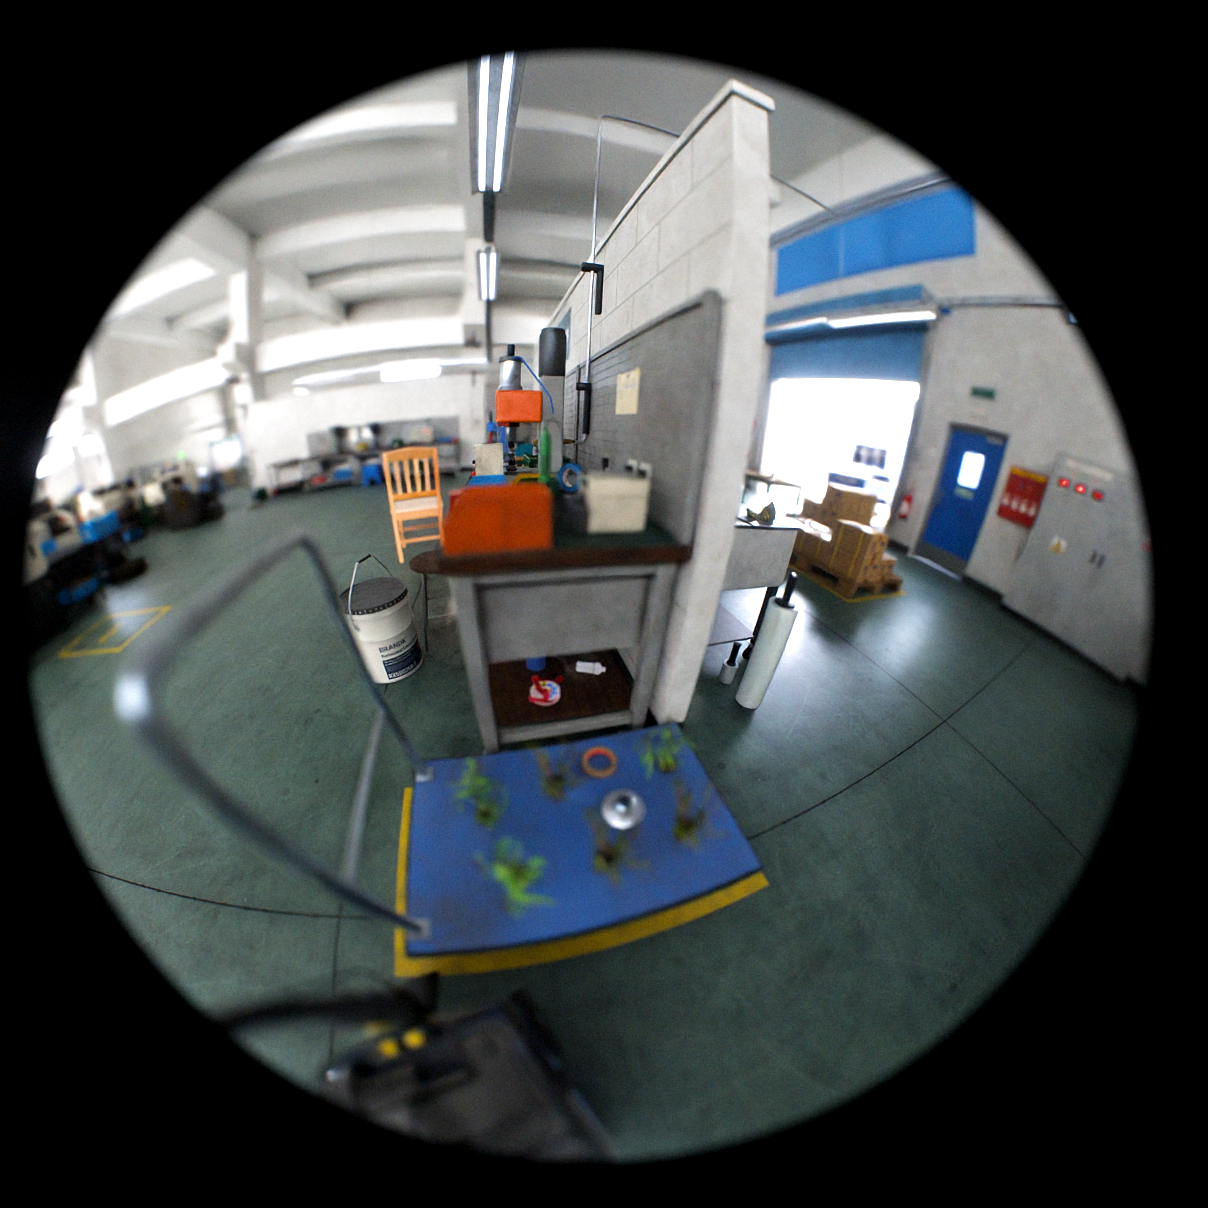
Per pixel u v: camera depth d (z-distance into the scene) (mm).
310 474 6755
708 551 851
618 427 1182
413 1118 133
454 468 7336
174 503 4062
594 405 1421
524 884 599
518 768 920
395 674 1443
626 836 751
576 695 1237
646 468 1006
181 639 206
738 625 1764
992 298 945
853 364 4058
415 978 467
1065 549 1698
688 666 1046
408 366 5951
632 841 738
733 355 612
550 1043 357
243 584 311
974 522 3035
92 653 1152
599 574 866
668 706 1121
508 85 416
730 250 491
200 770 195
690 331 658
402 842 830
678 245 644
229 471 9777
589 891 625
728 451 727
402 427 6964
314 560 510
